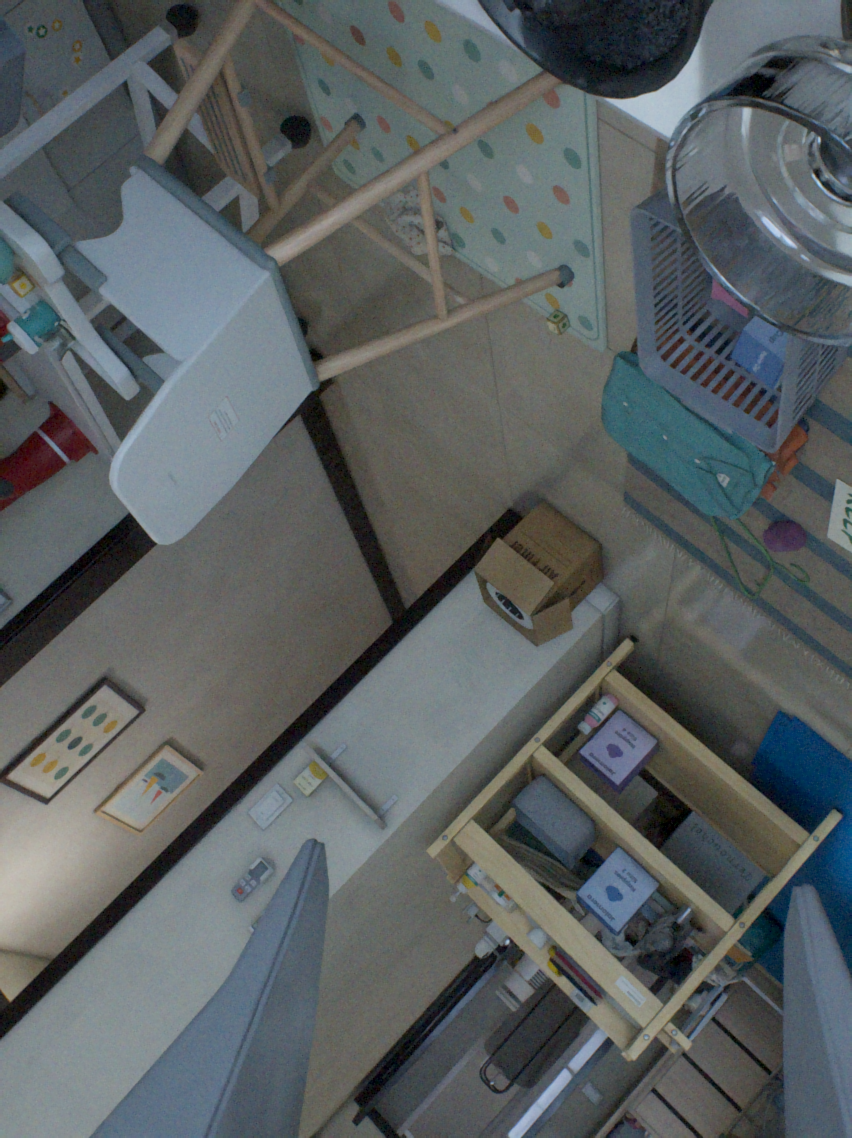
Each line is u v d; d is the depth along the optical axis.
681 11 0.267
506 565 3.190
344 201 1.730
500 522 3.570
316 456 4.651
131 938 3.208
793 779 3.410
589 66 0.306
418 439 3.789
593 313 2.250
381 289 3.033
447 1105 9.583
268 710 5.908
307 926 0.169
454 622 3.466
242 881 3.208
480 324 2.711
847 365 1.758
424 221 1.856
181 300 1.731
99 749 4.838
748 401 1.778
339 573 5.500
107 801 5.185
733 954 4.026
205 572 4.587
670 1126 6.178
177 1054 0.145
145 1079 0.142
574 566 3.179
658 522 2.765
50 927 5.628
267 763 3.352
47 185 3.075
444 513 4.235
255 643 5.313
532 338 2.551
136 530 3.758
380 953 4.185
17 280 2.056
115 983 3.164
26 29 2.807
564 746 4.256
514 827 4.193
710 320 1.854
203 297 1.729
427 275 2.180
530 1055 8.483
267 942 0.160
